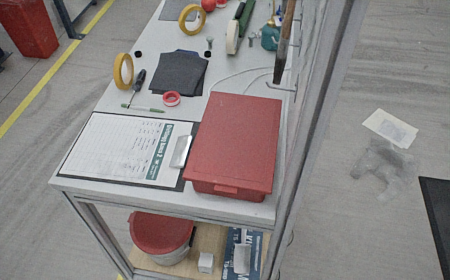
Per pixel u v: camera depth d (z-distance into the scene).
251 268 1.281
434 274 1.480
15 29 2.396
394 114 2.147
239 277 1.260
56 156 1.947
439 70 2.445
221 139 0.768
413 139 2.004
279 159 0.827
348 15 0.357
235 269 1.273
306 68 0.546
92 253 1.560
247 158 0.730
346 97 2.259
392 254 1.542
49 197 1.764
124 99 0.980
